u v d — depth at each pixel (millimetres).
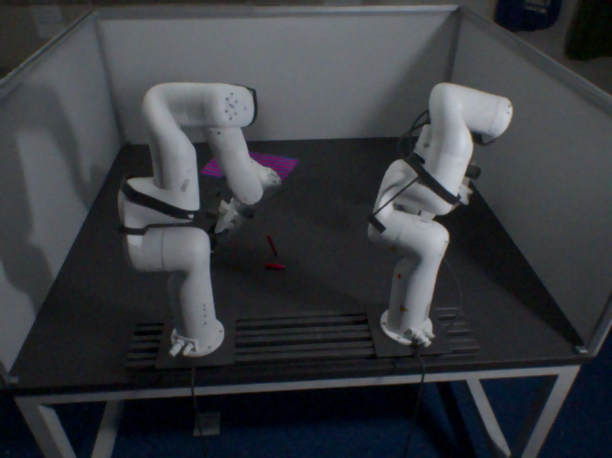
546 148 1410
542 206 1443
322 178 1958
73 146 1646
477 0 2862
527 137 1511
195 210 1018
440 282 1461
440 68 2102
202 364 1156
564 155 1326
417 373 1244
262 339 1226
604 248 1181
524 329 1310
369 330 1261
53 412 1294
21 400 1198
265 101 2131
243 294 1417
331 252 1575
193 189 1002
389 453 1919
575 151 1277
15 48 2811
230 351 1188
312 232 1663
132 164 2050
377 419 2038
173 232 1037
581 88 1218
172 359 1168
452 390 2154
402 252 1087
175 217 1001
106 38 1941
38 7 2700
